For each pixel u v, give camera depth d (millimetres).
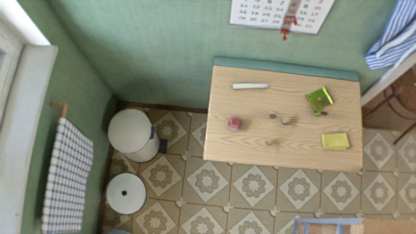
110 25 1171
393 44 921
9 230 887
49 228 1029
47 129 1153
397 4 809
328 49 1170
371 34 1024
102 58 1457
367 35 1035
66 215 1181
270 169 1979
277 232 1856
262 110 1257
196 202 1919
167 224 1877
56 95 1205
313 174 1965
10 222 896
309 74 1306
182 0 993
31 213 1039
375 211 1877
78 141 1281
